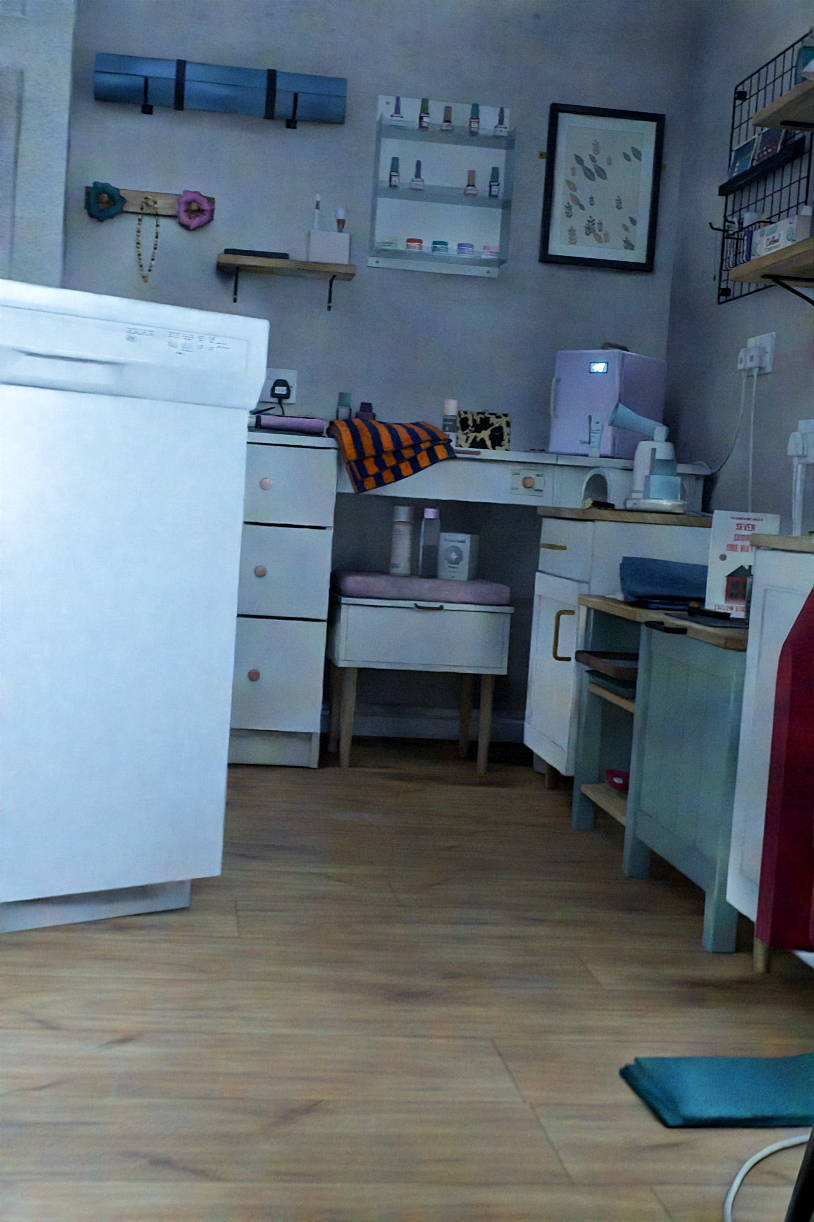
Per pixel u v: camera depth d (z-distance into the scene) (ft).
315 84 12.487
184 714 7.259
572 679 10.413
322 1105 5.318
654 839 8.562
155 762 7.183
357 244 13.037
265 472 11.457
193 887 8.079
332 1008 6.328
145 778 7.157
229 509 7.306
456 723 13.430
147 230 12.803
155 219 12.804
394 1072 5.669
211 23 12.737
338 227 12.657
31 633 6.713
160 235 12.820
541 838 9.859
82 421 6.769
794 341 10.550
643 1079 5.617
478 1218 4.556
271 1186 4.673
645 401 12.490
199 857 7.395
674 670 8.427
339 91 12.507
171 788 7.254
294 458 11.477
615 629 10.142
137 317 6.776
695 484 11.958
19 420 6.578
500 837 9.806
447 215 13.103
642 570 9.441
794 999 6.869
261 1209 4.520
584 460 11.768
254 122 12.846
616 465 11.803
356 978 6.743
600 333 13.369
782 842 4.204
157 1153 4.849
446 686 13.442
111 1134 4.966
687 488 11.952
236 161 12.852
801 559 6.663
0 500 6.559
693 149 13.019
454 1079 5.641
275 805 10.324
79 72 12.632
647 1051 6.074
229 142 12.832
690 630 7.878
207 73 12.368
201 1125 5.084
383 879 8.523
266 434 11.439
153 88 12.351
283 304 12.997
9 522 6.596
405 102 12.981
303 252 12.984
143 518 7.013
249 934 7.297
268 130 12.866
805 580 6.607
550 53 13.120
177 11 12.694
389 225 13.046
